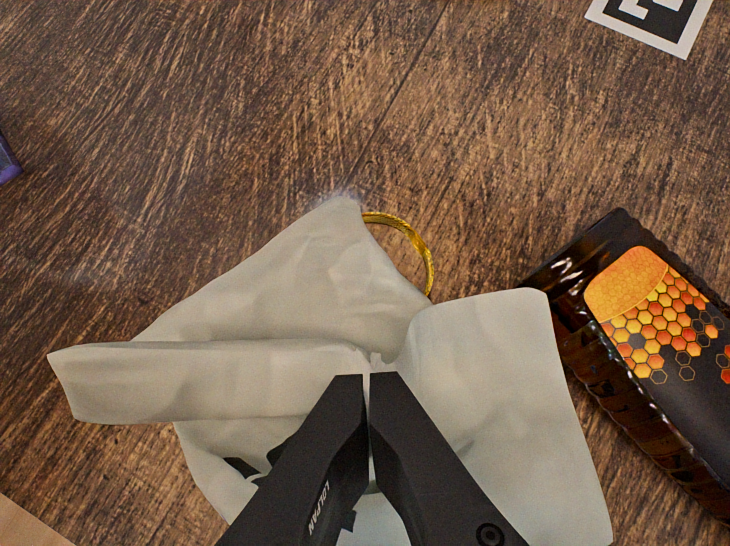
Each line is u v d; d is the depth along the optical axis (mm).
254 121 259
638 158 249
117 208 245
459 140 254
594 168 248
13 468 209
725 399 173
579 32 273
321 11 281
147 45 276
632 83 262
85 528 202
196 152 254
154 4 284
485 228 239
